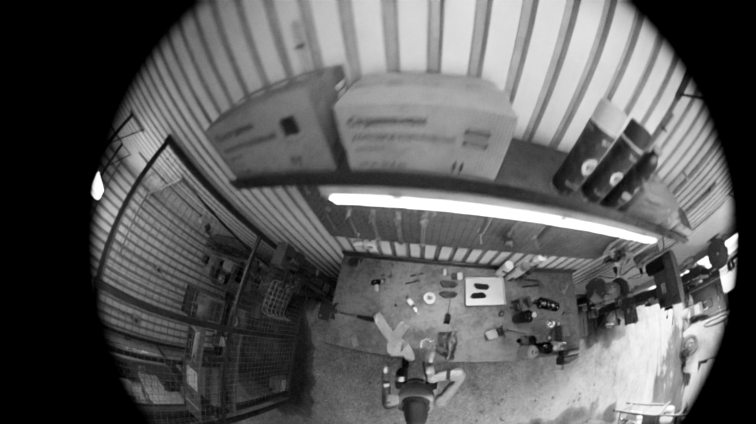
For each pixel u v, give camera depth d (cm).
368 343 114.9
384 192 42.5
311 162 37.7
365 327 120.0
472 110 24.1
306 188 71.0
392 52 32.1
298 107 25.4
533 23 18.4
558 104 34.2
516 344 110.8
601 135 20.4
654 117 19.5
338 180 38.9
